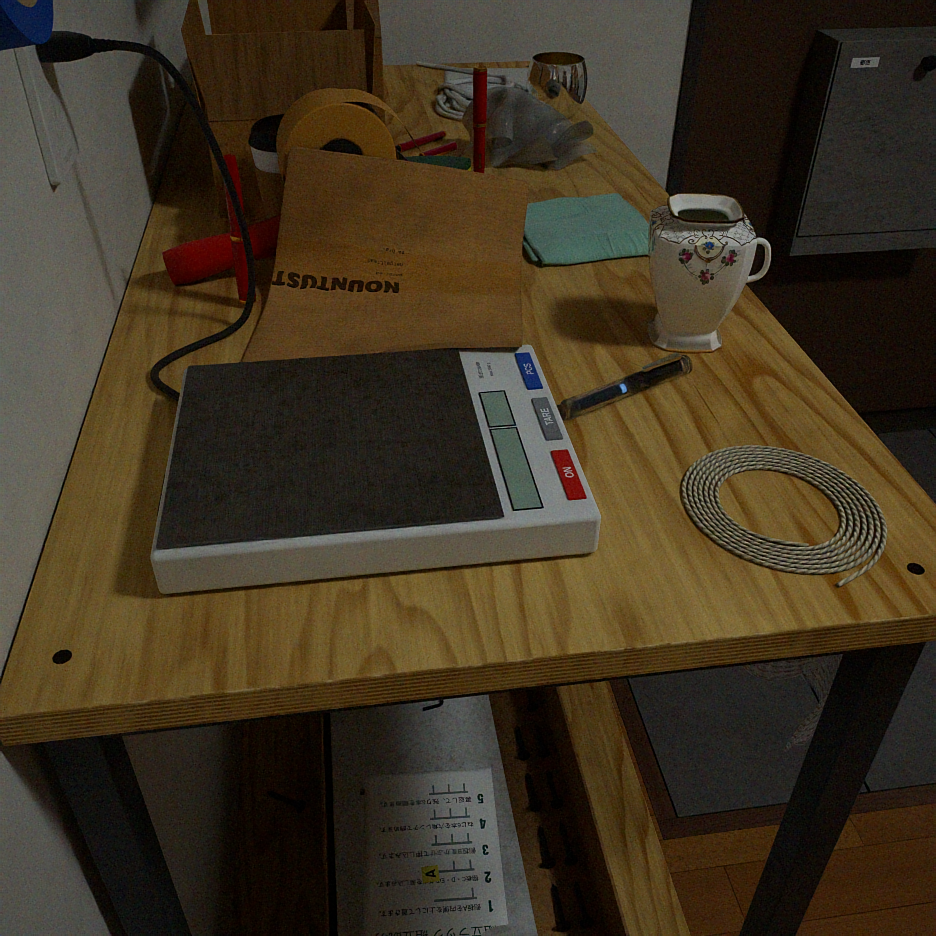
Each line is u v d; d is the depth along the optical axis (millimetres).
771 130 1742
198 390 622
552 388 693
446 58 1522
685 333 734
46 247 611
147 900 602
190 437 579
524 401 620
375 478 547
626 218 926
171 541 502
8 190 548
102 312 740
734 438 643
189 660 481
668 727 1482
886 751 1449
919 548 554
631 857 1091
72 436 633
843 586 528
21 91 587
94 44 610
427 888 977
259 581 518
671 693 1536
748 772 1417
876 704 590
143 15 1023
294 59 864
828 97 1720
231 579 514
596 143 1141
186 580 509
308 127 753
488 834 1027
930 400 2199
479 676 486
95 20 799
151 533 560
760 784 1400
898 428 2150
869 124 1669
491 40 1516
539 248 870
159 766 803
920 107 1664
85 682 469
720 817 1356
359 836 1024
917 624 514
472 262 831
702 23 1537
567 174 1054
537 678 494
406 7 1468
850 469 615
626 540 558
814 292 1971
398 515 520
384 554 519
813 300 1982
